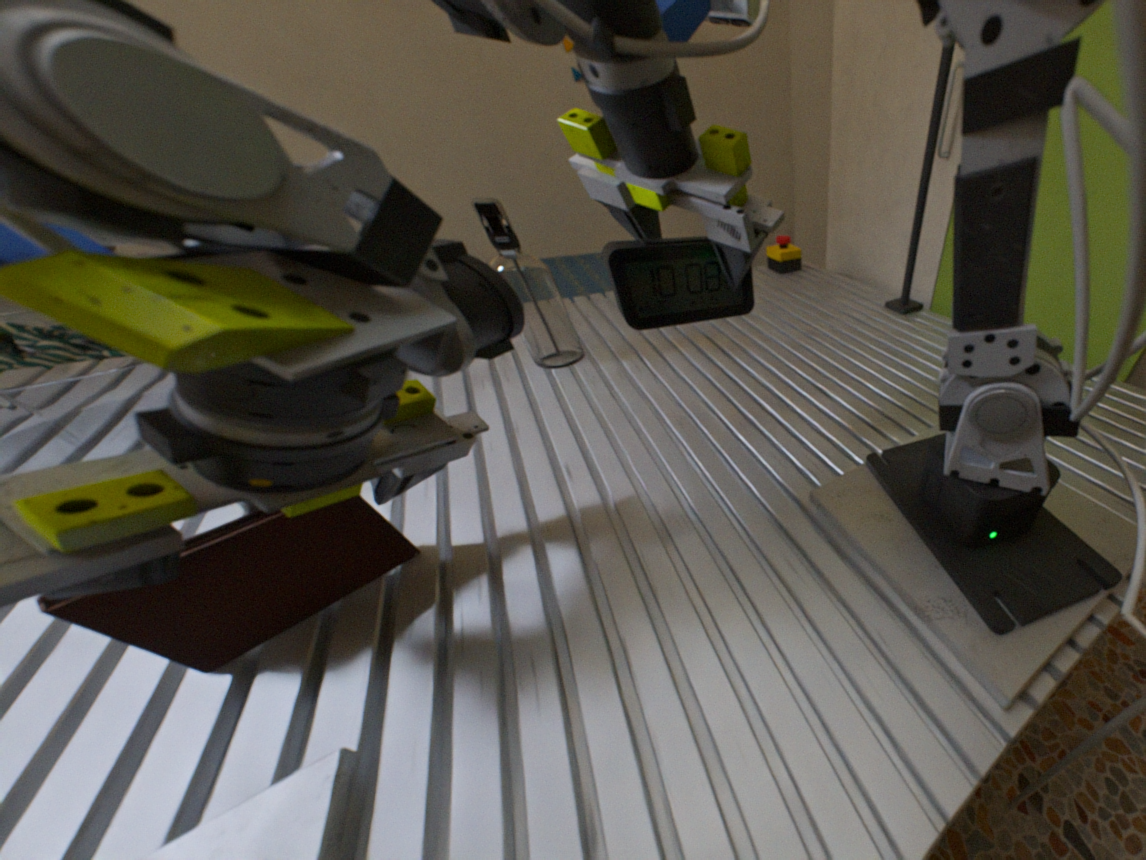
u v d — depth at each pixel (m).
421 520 0.414
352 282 0.224
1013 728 0.277
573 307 0.855
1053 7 0.179
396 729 0.282
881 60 0.917
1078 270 0.216
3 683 0.319
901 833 0.239
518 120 1.520
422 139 1.428
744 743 0.269
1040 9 0.180
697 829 0.240
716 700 0.287
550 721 0.281
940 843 0.770
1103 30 0.626
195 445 0.219
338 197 0.200
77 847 0.256
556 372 0.643
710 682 0.295
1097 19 0.628
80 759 0.283
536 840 0.240
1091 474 0.467
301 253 0.208
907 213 0.989
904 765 0.271
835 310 0.863
